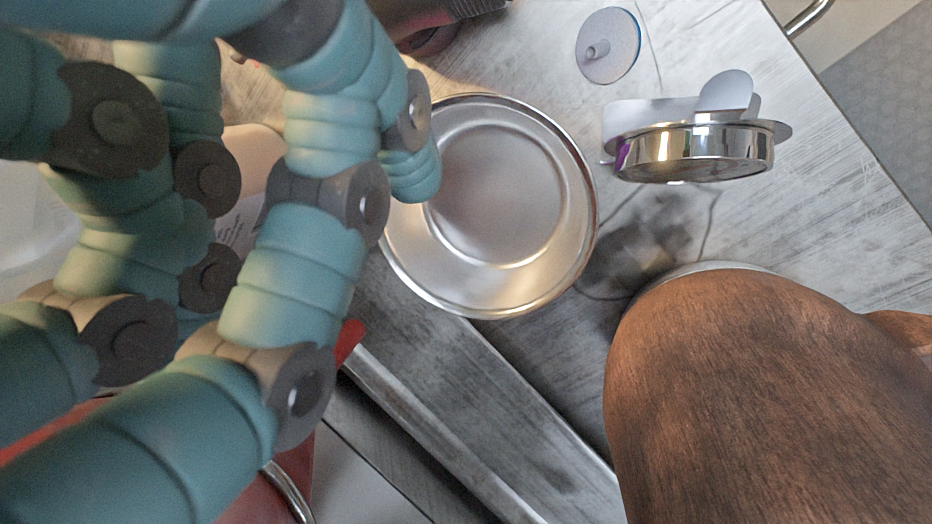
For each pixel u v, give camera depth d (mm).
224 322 63
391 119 77
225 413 52
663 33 210
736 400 147
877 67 891
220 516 120
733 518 118
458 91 250
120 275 73
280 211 67
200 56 78
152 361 80
